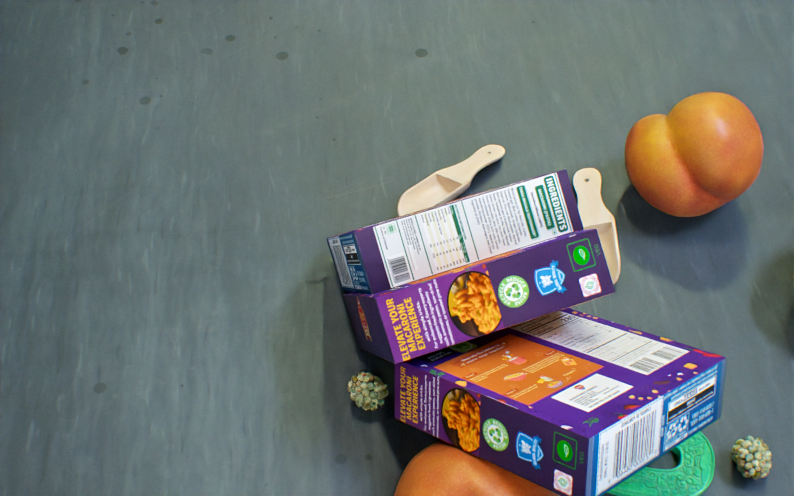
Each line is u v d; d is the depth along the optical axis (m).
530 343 0.579
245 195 0.745
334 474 0.610
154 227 0.728
